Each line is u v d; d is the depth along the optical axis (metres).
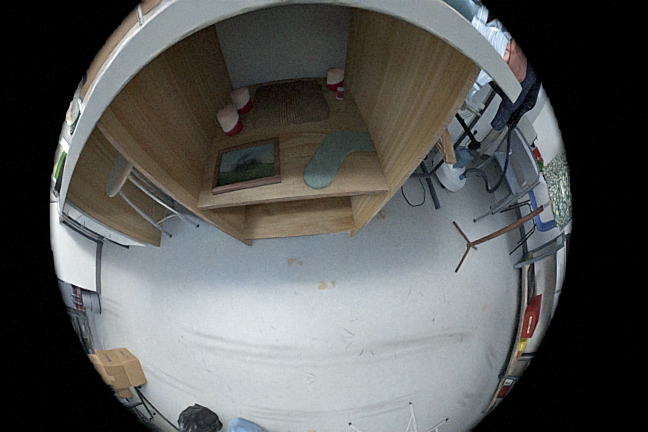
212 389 0.511
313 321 0.725
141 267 0.770
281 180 0.421
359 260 0.832
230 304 0.744
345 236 0.878
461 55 0.082
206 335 0.664
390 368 0.597
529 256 0.517
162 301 0.704
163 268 0.787
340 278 0.802
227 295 0.761
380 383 0.562
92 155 0.212
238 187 0.401
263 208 0.806
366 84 0.423
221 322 0.703
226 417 0.410
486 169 1.106
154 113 0.196
